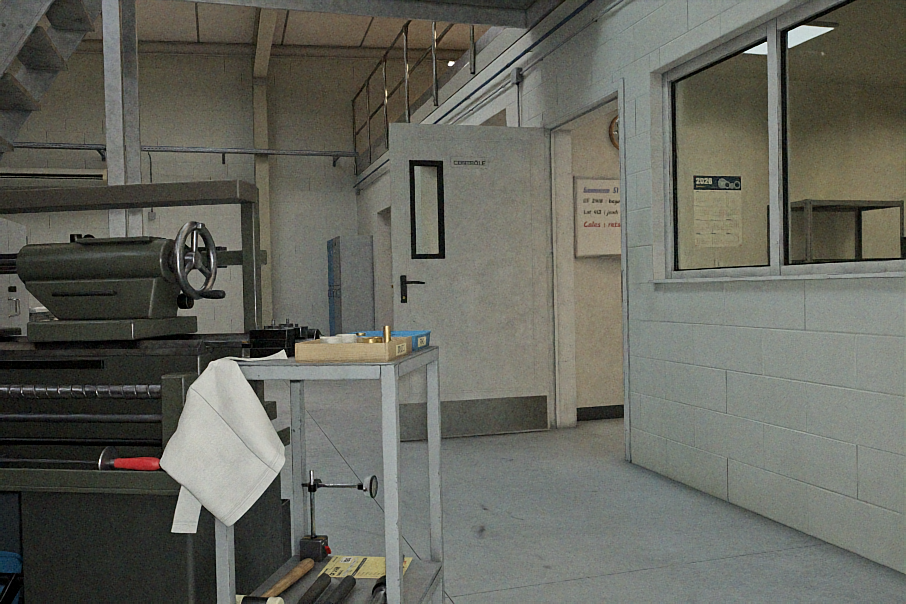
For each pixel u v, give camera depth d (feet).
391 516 5.155
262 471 5.230
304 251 40.514
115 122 12.699
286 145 40.186
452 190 16.953
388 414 5.142
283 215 40.183
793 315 10.160
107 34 12.649
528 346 17.449
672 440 12.984
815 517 9.882
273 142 39.995
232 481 5.244
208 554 5.760
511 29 19.394
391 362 5.156
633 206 13.977
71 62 37.232
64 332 5.992
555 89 17.013
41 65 14.024
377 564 6.485
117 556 5.628
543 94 17.638
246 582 6.373
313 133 40.581
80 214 37.423
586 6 15.223
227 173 39.362
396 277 16.663
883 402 8.819
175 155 38.634
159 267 6.184
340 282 36.870
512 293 17.336
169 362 5.860
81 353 5.971
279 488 7.072
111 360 5.945
